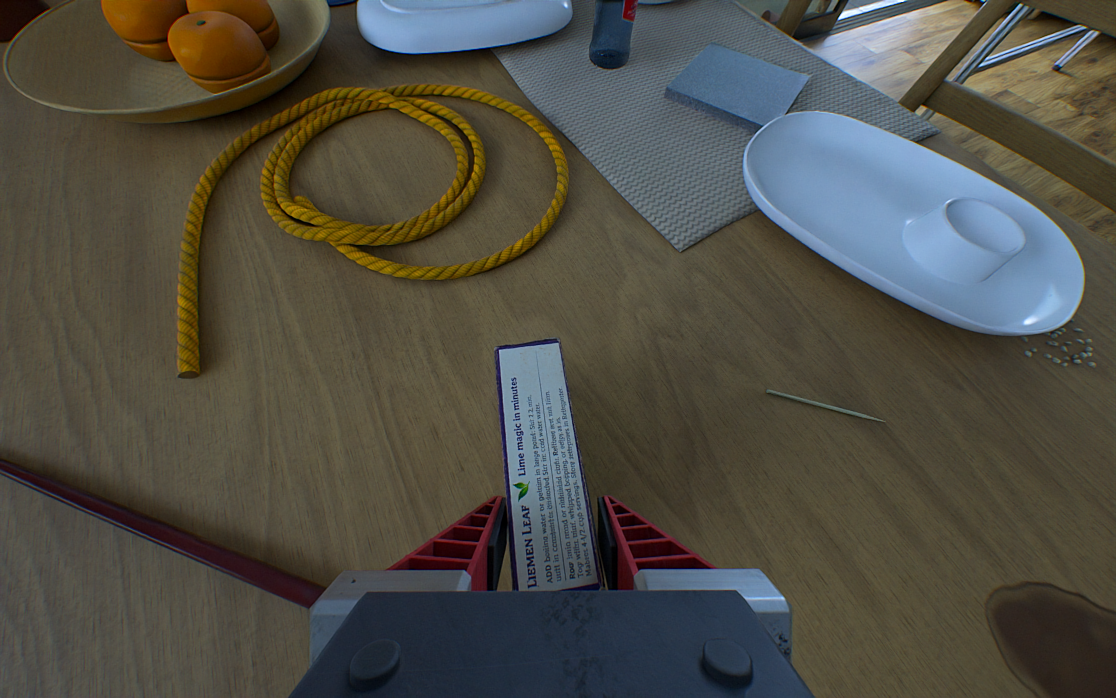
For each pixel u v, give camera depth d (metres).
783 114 0.330
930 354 0.235
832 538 0.184
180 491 0.184
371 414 0.205
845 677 0.159
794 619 0.168
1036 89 1.700
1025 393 0.224
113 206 0.269
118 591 0.165
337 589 0.075
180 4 0.331
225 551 0.167
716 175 0.302
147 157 0.294
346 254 0.249
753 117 0.326
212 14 0.302
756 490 0.193
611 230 0.275
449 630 0.056
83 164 0.288
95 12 0.347
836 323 0.243
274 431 0.199
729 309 0.245
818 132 0.314
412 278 0.244
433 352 0.224
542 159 0.309
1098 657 0.165
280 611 0.163
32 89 0.282
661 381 0.220
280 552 0.174
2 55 0.353
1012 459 0.205
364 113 0.330
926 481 0.198
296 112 0.314
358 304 0.238
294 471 0.190
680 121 0.337
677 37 0.408
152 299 0.234
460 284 0.248
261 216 0.270
